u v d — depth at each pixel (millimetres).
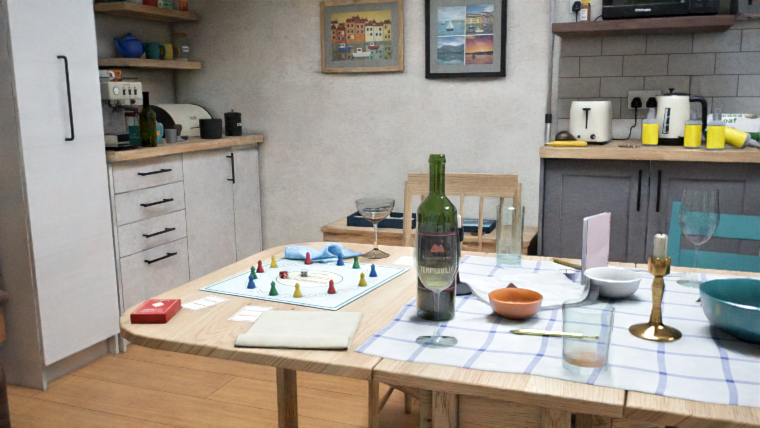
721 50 3112
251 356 1109
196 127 3896
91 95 2829
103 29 3648
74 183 2770
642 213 2813
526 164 3528
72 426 2414
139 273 3161
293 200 4061
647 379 980
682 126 2903
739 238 1948
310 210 4031
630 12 2902
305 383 2747
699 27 2846
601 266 1496
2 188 2600
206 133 3701
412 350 1100
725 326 1103
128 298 3101
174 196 3367
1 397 1289
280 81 3957
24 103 2527
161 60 3762
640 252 2843
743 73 3096
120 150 3021
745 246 2696
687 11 2824
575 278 1506
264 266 1645
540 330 1186
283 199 4085
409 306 1326
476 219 3545
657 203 2745
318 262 1676
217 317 1281
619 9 2916
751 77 3087
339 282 1496
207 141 3532
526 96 3470
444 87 3614
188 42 4136
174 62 3866
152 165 3205
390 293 1417
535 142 3493
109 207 2959
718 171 2685
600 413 918
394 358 1068
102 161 2906
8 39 2464
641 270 1526
